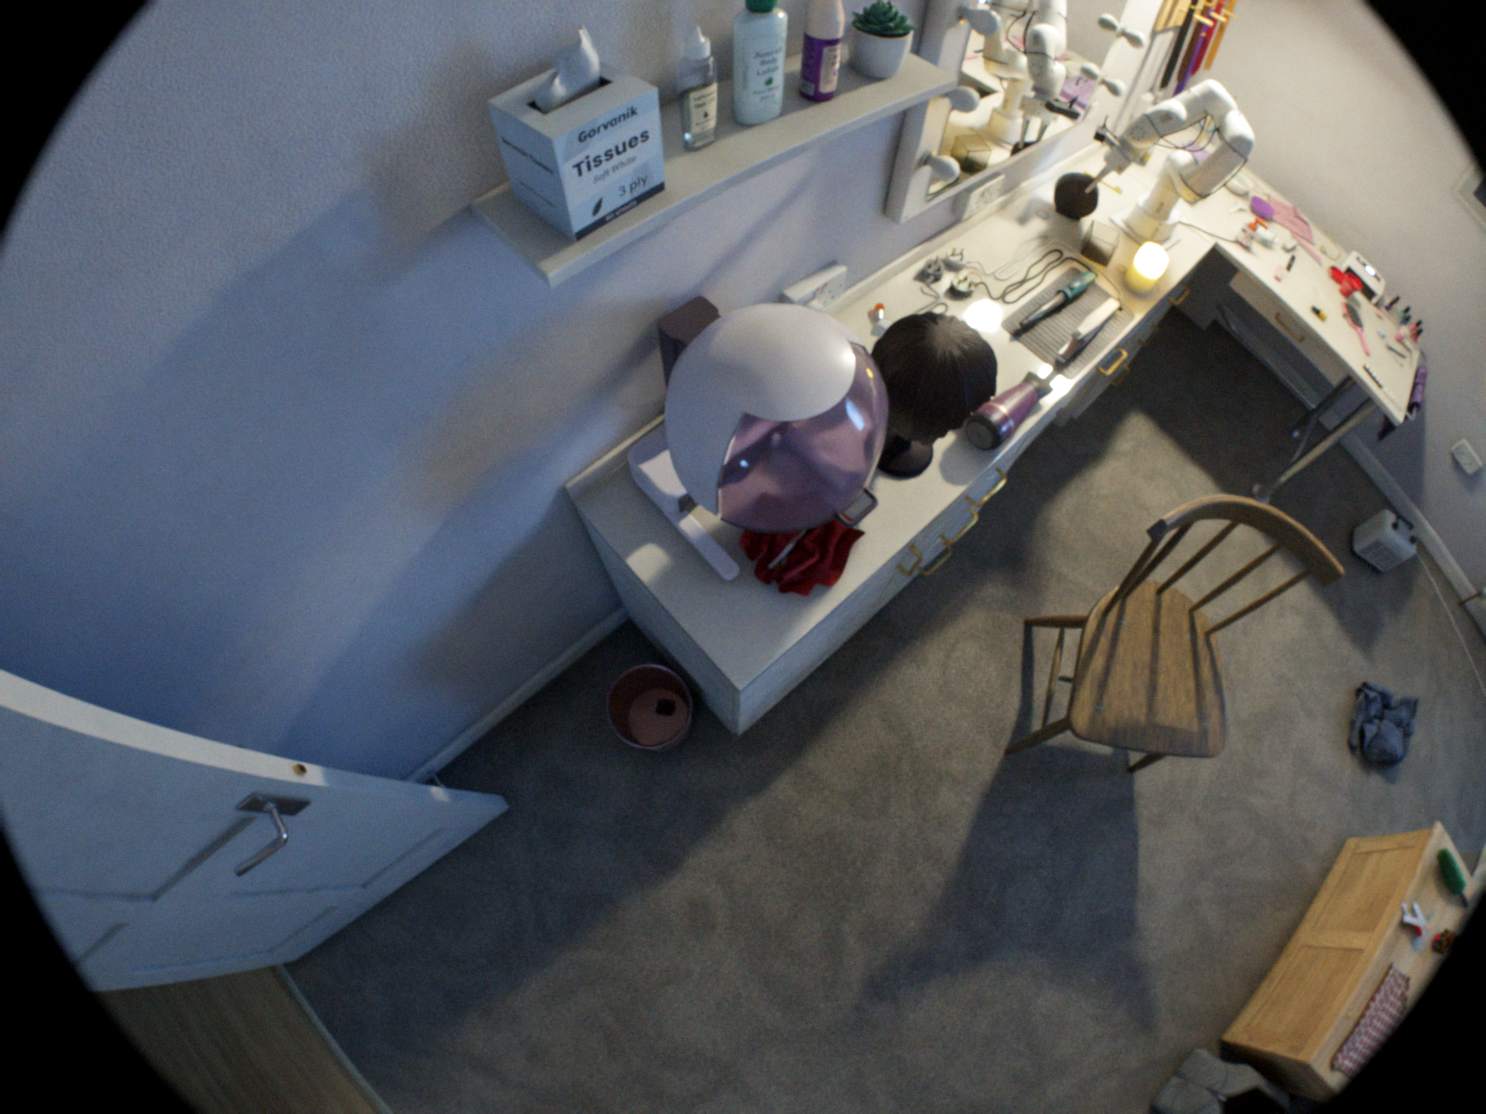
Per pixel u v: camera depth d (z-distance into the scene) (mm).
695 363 866
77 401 425
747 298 1184
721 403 830
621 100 525
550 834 1693
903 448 1288
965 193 1409
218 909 874
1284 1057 1115
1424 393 1827
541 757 1778
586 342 970
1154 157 1832
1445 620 1992
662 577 1199
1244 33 1584
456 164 596
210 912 858
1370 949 1157
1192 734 1406
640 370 1123
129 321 429
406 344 727
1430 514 2048
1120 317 1496
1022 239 1592
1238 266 1666
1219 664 1476
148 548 602
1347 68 1344
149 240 398
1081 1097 1380
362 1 390
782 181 991
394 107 497
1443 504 1962
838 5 612
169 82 314
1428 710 1833
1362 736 1807
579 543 1426
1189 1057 1382
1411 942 1098
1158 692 1455
